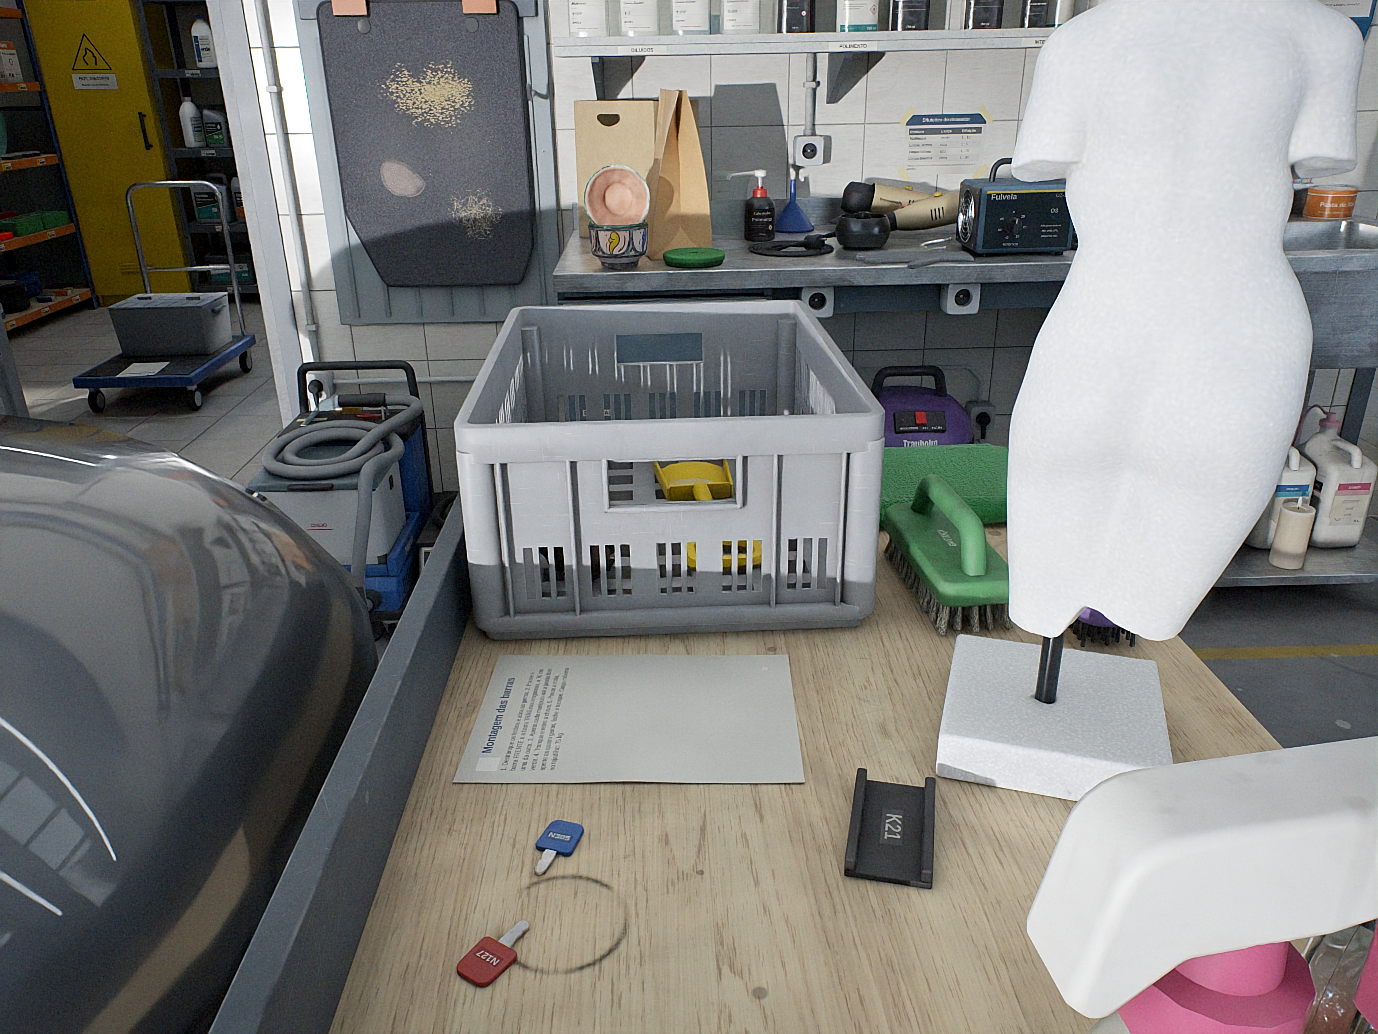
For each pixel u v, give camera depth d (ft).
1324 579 8.409
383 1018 1.553
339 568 2.921
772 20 8.612
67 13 18.910
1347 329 7.758
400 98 8.601
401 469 8.750
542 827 1.935
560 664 2.460
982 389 9.834
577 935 1.693
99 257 20.583
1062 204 7.375
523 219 9.001
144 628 2.096
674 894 1.773
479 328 9.544
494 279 9.194
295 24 8.470
